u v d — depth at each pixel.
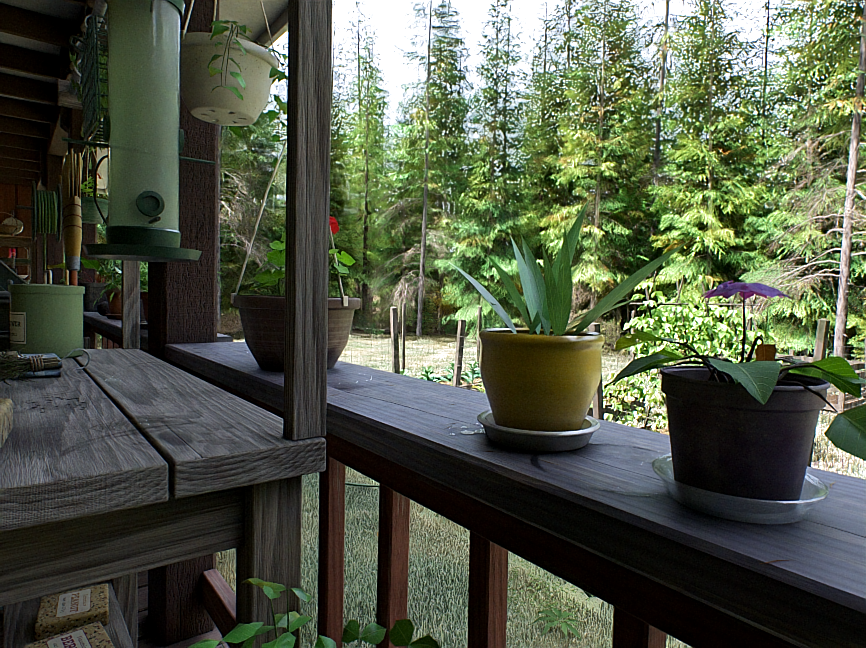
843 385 0.400
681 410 0.381
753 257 18.543
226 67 1.063
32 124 4.987
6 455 0.459
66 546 0.457
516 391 0.507
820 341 4.269
